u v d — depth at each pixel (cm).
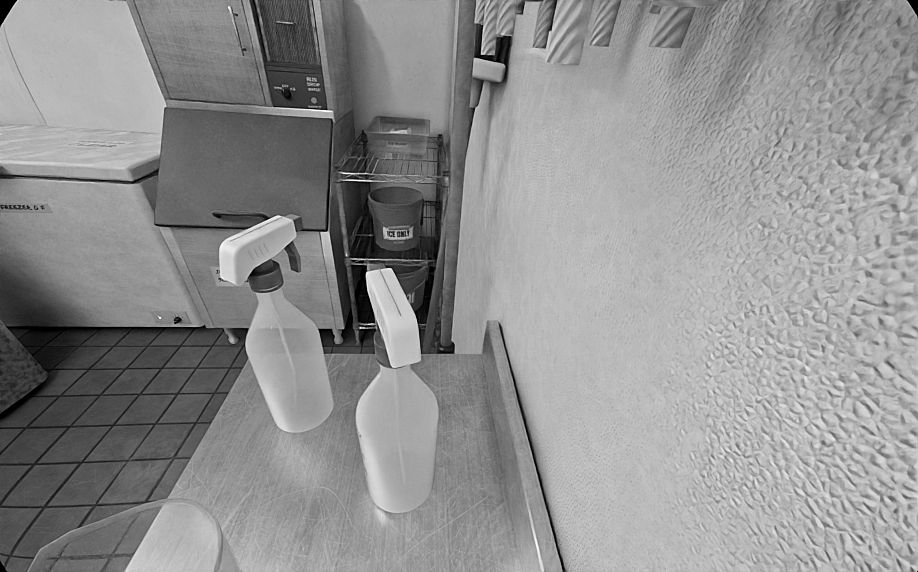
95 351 170.7
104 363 165.1
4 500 116.0
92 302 170.0
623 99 23.5
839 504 11.2
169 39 129.2
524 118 47.0
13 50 164.5
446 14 168.5
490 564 37.7
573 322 30.9
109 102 179.8
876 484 10.3
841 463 11.2
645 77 21.2
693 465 17.0
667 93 19.3
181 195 136.0
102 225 148.4
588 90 28.6
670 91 19.0
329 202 143.9
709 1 6.7
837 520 11.3
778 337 13.1
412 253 192.7
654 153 20.2
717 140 15.9
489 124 72.7
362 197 217.8
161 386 156.6
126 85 176.2
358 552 37.8
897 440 9.9
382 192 166.0
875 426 10.4
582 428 28.8
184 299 172.7
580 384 29.3
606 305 25.3
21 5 154.6
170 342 178.8
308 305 164.5
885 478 10.1
